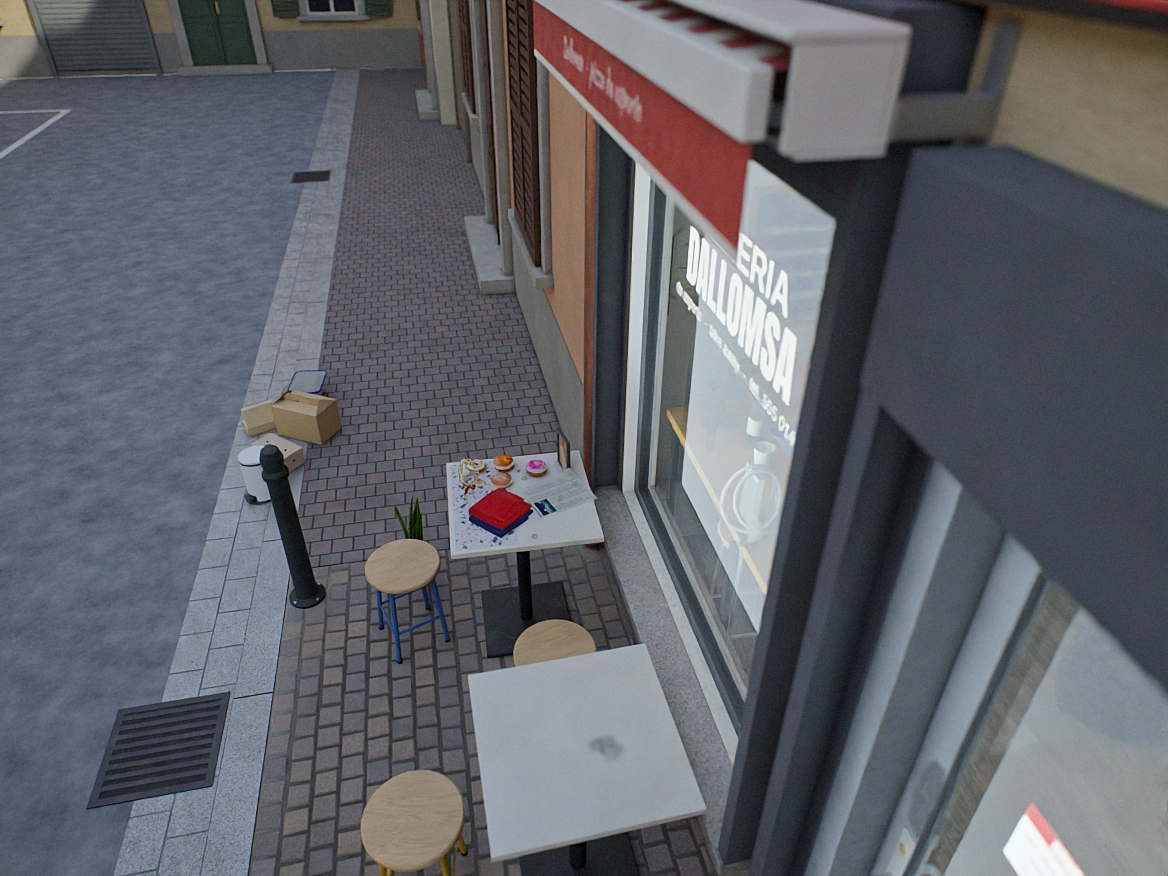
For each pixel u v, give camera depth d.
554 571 3.996
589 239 3.199
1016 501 0.895
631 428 3.390
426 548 3.473
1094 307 0.761
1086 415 0.784
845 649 1.551
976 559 1.293
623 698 2.487
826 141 1.020
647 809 2.184
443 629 3.562
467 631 3.664
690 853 2.825
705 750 2.493
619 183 2.850
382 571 3.353
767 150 1.423
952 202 0.946
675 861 2.801
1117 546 0.765
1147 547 0.732
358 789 3.009
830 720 1.679
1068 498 0.819
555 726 2.400
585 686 2.523
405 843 2.390
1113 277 0.736
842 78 0.980
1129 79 0.851
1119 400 0.744
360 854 2.811
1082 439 0.793
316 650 3.562
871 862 1.830
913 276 1.038
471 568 4.007
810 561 1.575
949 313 0.974
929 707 1.513
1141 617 0.747
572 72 2.053
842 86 0.985
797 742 1.699
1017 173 0.923
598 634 3.657
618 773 2.273
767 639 1.693
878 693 1.497
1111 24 0.865
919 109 1.018
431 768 3.088
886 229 1.196
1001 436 0.907
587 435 3.733
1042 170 0.934
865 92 0.996
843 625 1.507
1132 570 0.751
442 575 3.967
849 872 1.834
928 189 0.988
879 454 1.279
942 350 0.995
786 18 1.024
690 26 1.300
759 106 0.997
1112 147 0.880
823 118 1.003
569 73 2.091
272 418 5.009
